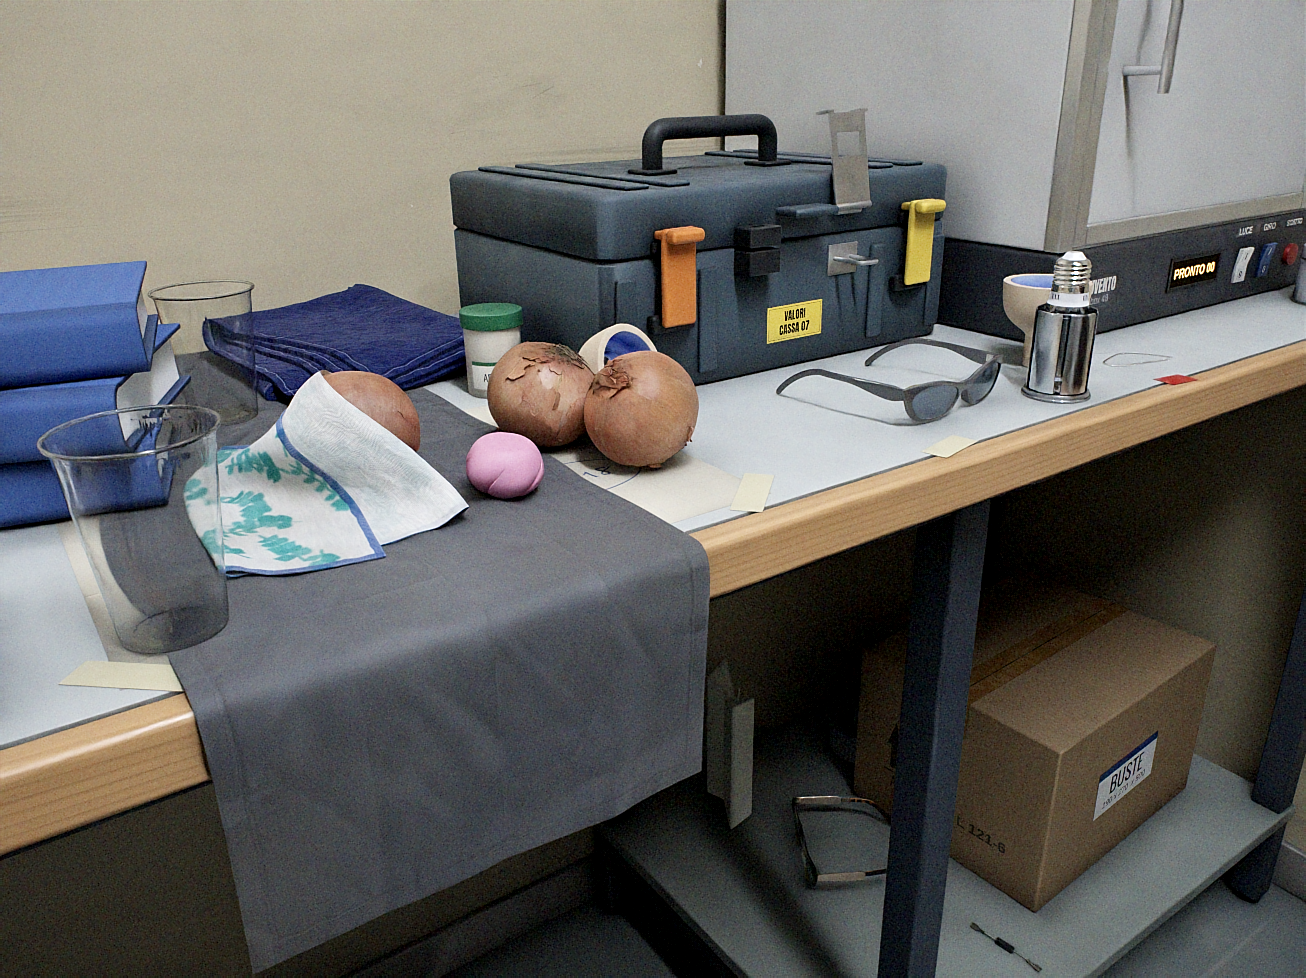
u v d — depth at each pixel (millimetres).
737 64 1172
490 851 519
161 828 1103
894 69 992
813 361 897
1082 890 1291
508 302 880
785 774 1514
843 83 1048
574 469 658
